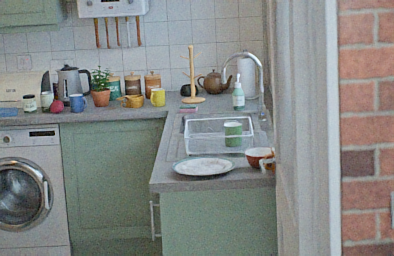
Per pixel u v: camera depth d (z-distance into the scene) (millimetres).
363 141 1719
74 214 4509
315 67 1887
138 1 4522
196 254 3072
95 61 4902
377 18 1662
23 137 4437
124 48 4881
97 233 4530
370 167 1730
